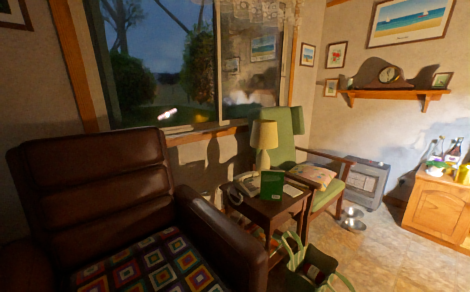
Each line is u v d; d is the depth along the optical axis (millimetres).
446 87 1552
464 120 1619
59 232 817
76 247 838
